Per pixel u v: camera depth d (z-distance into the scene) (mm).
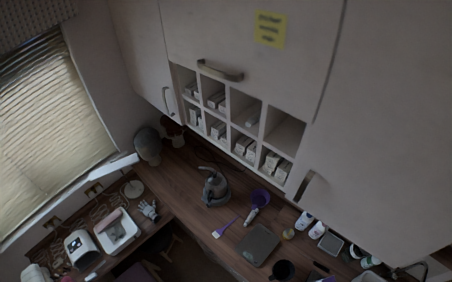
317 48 324
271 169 705
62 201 1079
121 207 1266
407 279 736
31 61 661
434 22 153
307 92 397
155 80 877
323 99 378
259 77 465
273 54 400
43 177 976
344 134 385
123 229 1179
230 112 664
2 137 669
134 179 1519
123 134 1316
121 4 699
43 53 699
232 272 1384
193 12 474
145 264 1360
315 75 360
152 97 1019
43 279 783
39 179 942
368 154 363
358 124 348
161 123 1363
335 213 536
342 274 866
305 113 431
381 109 296
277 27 352
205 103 757
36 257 970
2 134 673
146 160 1329
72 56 824
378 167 358
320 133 431
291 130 656
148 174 1386
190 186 1318
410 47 203
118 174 1442
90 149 1190
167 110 880
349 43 276
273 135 642
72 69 942
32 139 825
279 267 939
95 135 1189
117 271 1611
